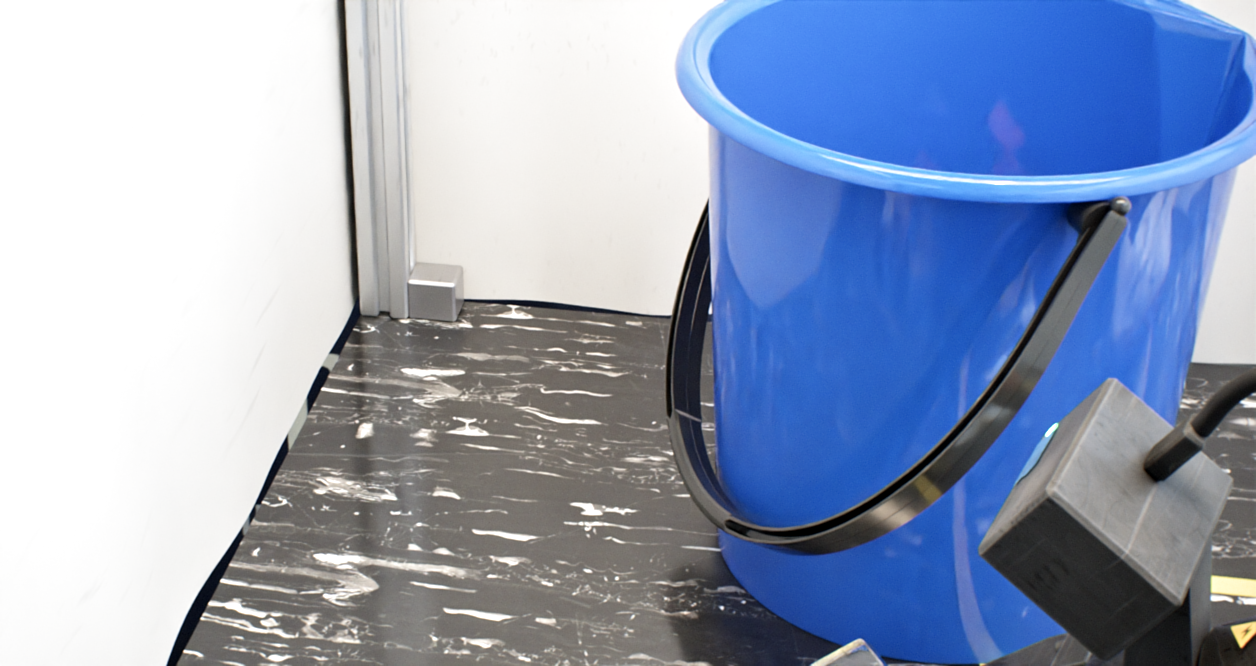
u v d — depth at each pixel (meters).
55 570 0.882
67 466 0.880
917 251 0.911
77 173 0.861
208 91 1.021
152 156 0.962
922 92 1.123
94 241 0.887
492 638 1.051
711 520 1.042
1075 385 0.946
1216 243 0.968
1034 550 0.573
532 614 1.068
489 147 1.303
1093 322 0.929
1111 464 0.583
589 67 1.263
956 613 1.011
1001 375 0.891
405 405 1.243
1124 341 0.943
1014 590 1.005
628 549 1.115
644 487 1.165
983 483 0.969
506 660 1.036
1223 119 1.007
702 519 1.138
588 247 1.323
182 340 1.025
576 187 1.305
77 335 0.875
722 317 1.027
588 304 1.343
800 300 0.958
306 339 1.244
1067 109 1.102
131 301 0.948
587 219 1.313
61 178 0.844
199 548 1.081
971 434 0.897
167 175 0.982
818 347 0.963
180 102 0.986
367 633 1.056
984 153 1.132
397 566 1.104
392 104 1.259
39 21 0.810
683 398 1.122
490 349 1.298
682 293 1.150
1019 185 0.872
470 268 1.344
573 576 1.095
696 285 1.154
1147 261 0.923
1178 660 0.593
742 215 0.973
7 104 0.792
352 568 1.103
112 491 0.931
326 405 1.244
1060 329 0.883
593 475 1.176
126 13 0.915
